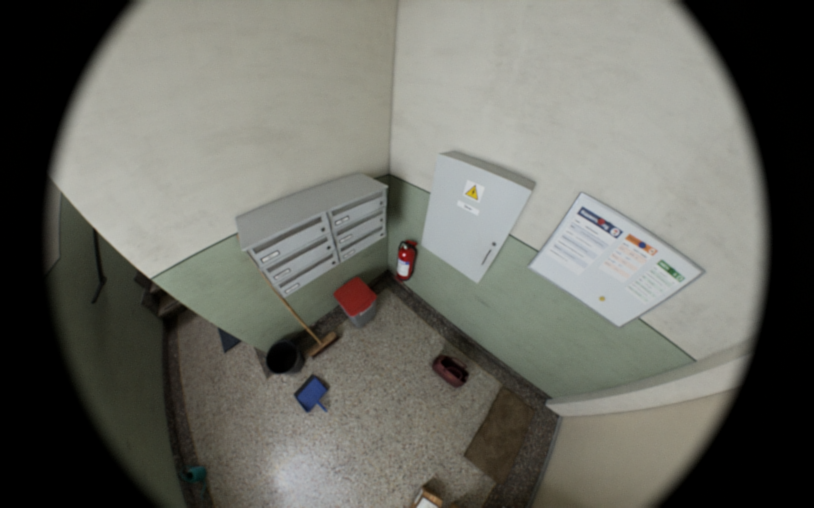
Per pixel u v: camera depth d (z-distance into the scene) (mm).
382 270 2063
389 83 873
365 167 1119
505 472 759
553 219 676
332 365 1348
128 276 863
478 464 825
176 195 419
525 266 881
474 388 1289
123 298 727
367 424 1037
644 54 198
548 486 592
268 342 1174
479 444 937
